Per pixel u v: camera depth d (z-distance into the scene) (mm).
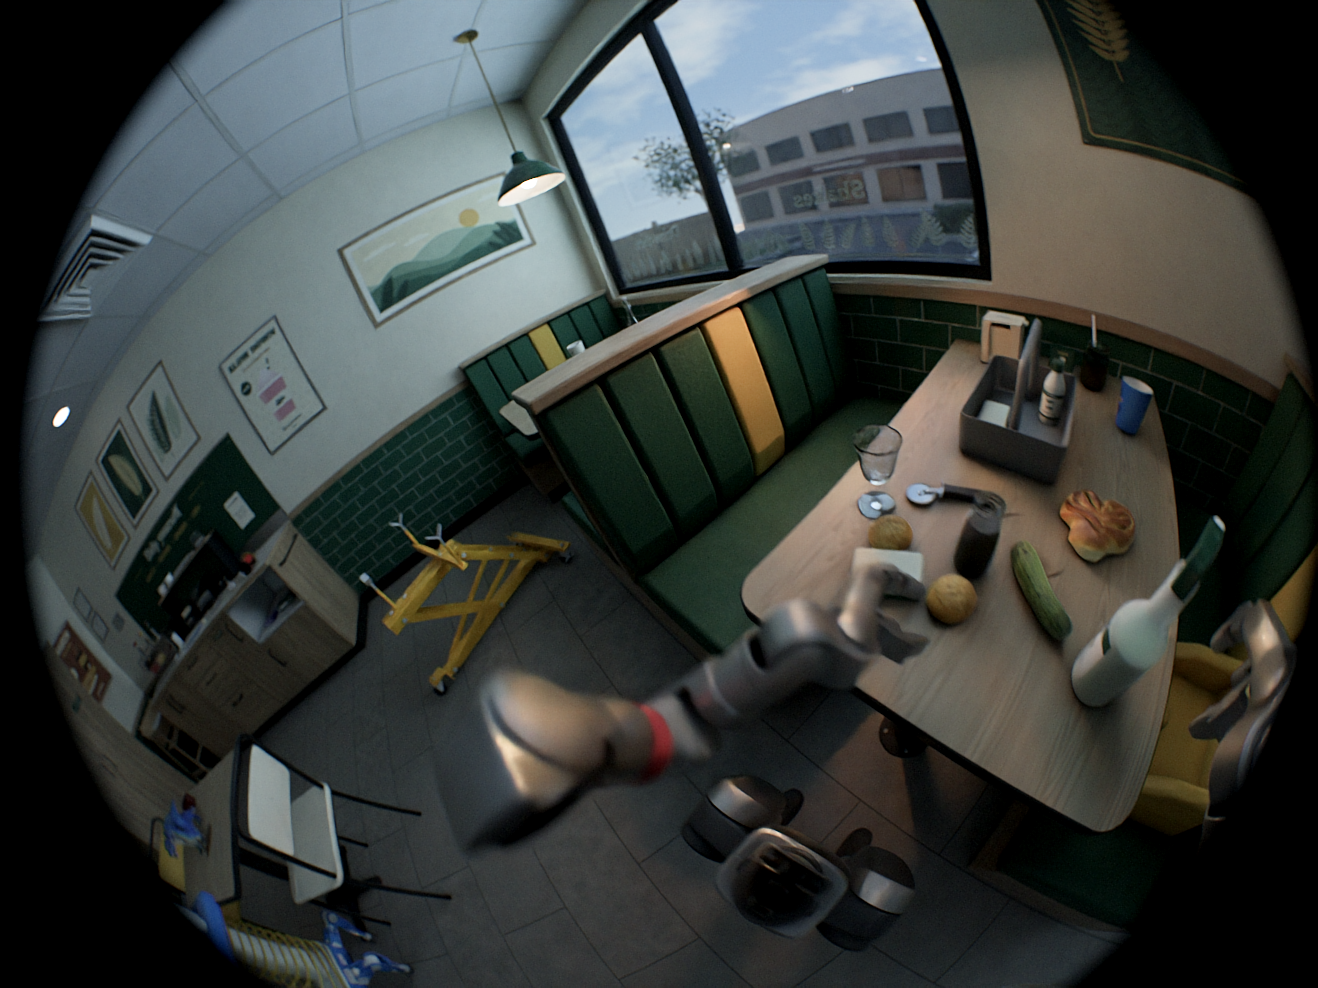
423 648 1722
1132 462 394
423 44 696
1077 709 226
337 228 1424
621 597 1633
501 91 1486
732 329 1040
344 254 1520
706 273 1831
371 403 1958
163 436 949
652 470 994
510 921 585
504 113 1696
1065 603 331
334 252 1476
